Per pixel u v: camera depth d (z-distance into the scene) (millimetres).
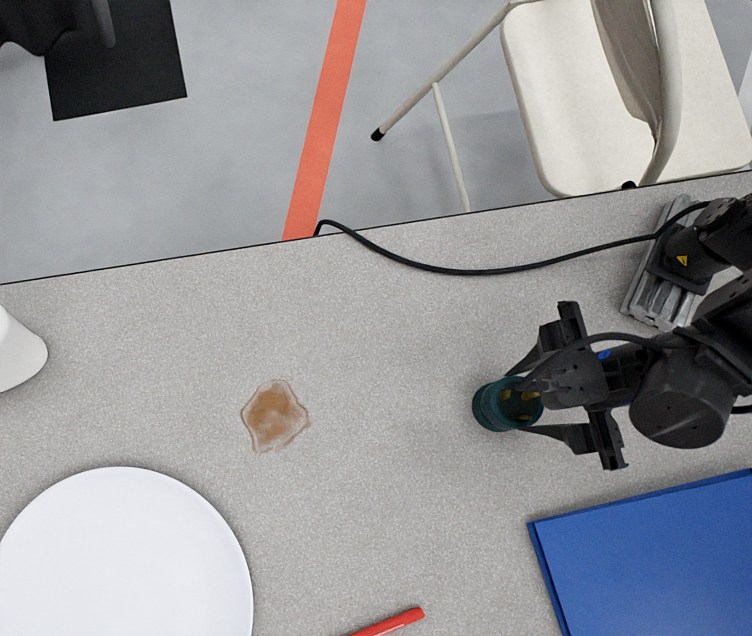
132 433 773
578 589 703
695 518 693
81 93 1661
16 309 805
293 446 761
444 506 742
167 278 802
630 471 740
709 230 658
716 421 478
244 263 801
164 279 802
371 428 761
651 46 816
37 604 735
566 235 788
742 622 673
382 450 756
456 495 744
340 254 797
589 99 1133
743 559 680
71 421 778
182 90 1650
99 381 785
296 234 1577
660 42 795
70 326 798
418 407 762
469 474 747
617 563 700
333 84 1638
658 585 691
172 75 1658
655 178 977
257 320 788
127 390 781
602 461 617
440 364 769
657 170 947
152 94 1652
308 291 792
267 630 729
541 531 717
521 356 767
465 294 782
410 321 780
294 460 759
